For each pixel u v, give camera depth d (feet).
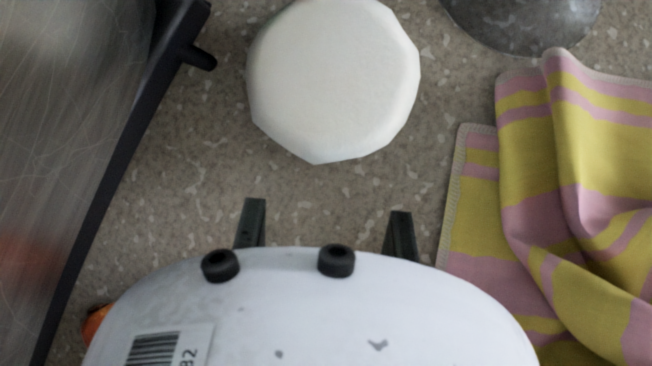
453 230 0.561
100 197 0.554
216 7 0.606
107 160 0.518
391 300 0.183
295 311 0.172
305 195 0.597
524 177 0.520
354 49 0.505
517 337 0.201
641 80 0.529
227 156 0.608
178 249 0.618
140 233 0.624
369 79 0.505
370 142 0.516
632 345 0.392
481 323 0.190
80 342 0.641
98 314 0.556
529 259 0.485
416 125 0.580
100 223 0.587
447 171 0.577
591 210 0.482
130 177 0.624
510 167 0.520
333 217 0.594
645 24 0.541
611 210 0.515
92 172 0.498
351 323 0.170
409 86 0.510
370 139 0.513
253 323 0.168
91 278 0.635
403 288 0.192
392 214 0.305
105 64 0.437
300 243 0.599
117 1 0.428
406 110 0.519
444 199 0.578
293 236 0.600
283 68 0.515
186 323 0.172
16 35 0.307
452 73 0.574
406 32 0.579
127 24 0.456
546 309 0.529
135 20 0.469
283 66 0.515
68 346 0.644
